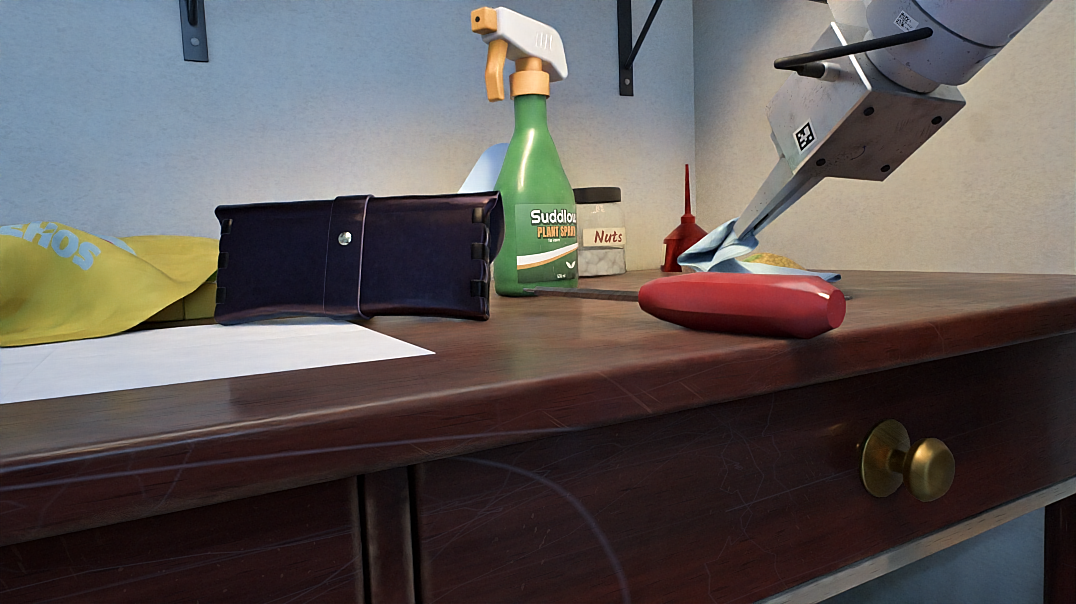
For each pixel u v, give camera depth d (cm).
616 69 92.8
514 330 35.9
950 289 48.7
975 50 39.0
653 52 95.6
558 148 89.3
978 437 41.8
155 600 20.6
